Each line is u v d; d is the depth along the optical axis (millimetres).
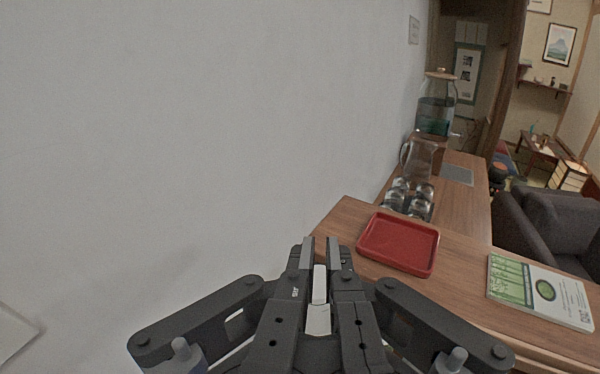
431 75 721
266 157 272
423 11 790
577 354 150
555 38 1260
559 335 182
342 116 405
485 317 245
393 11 479
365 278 345
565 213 702
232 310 76
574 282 224
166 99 152
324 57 302
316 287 301
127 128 134
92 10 84
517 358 195
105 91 113
